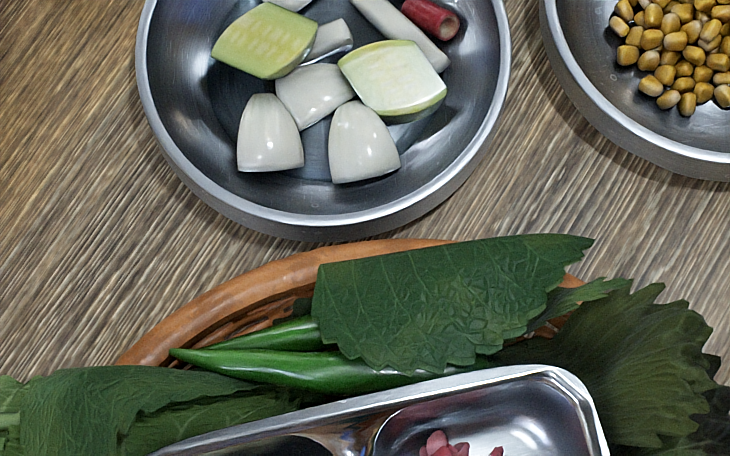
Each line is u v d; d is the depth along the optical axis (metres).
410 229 0.550
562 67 0.548
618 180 0.556
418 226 0.551
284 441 0.481
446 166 0.538
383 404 0.481
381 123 0.545
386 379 0.493
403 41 0.553
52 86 0.571
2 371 0.534
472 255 0.500
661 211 0.552
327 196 0.546
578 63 0.552
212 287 0.544
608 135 0.549
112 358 0.536
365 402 0.481
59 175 0.559
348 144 0.541
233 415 0.502
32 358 0.536
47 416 0.447
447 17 0.561
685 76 0.559
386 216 0.526
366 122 0.544
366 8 0.565
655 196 0.554
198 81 0.563
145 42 0.548
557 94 0.567
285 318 0.524
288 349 0.509
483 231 0.550
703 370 0.459
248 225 0.539
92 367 0.455
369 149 0.540
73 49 0.576
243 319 0.525
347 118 0.545
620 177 0.556
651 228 0.549
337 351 0.500
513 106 0.566
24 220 0.553
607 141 0.561
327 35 0.559
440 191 0.532
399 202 0.526
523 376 0.486
